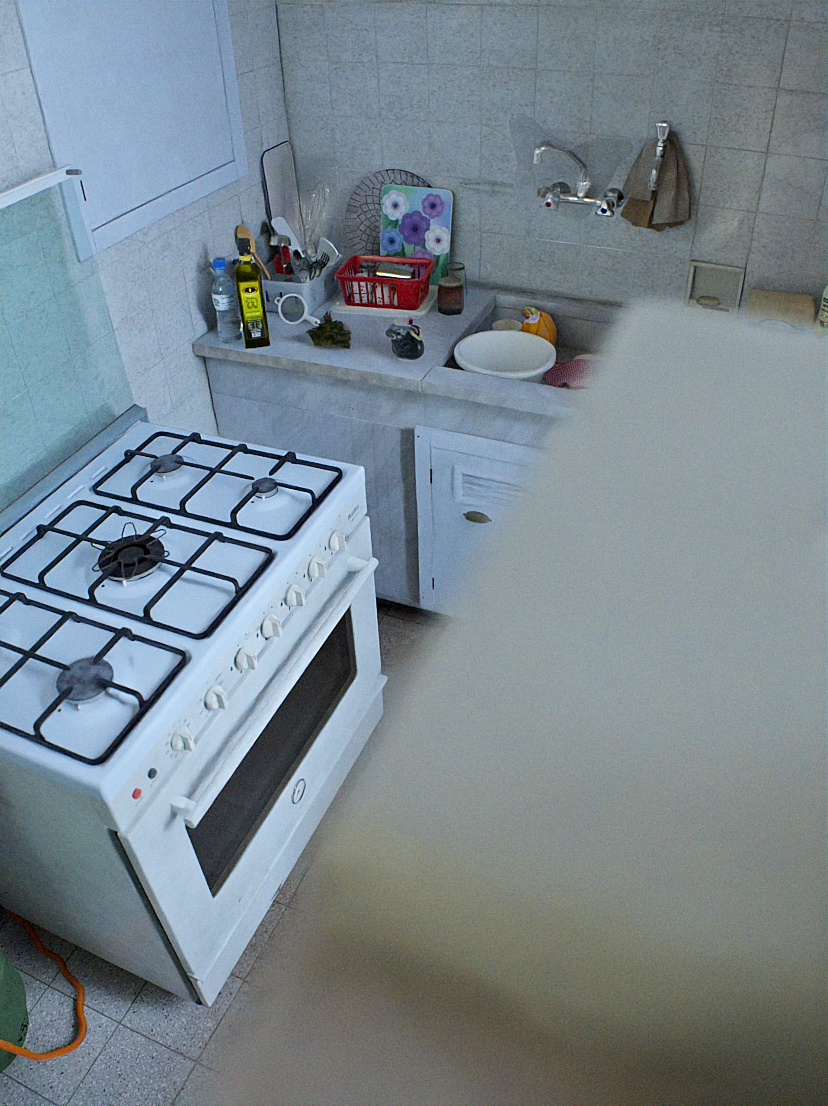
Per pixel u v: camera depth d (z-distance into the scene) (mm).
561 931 99
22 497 1727
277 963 115
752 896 97
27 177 1667
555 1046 104
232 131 2228
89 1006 1863
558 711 121
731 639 131
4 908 2052
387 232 2524
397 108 2324
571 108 2145
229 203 2323
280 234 2369
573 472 169
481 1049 104
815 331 231
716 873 100
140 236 2029
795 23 1824
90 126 1773
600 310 2405
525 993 105
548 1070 102
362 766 114
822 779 110
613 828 105
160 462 1857
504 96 2193
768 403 192
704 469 170
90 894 1580
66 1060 1769
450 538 2423
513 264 2485
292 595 1644
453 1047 105
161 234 2098
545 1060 103
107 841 1359
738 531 153
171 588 1577
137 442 1962
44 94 1632
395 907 108
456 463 2253
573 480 167
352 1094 101
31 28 1556
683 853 102
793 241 2127
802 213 2075
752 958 92
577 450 176
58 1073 1747
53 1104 1698
